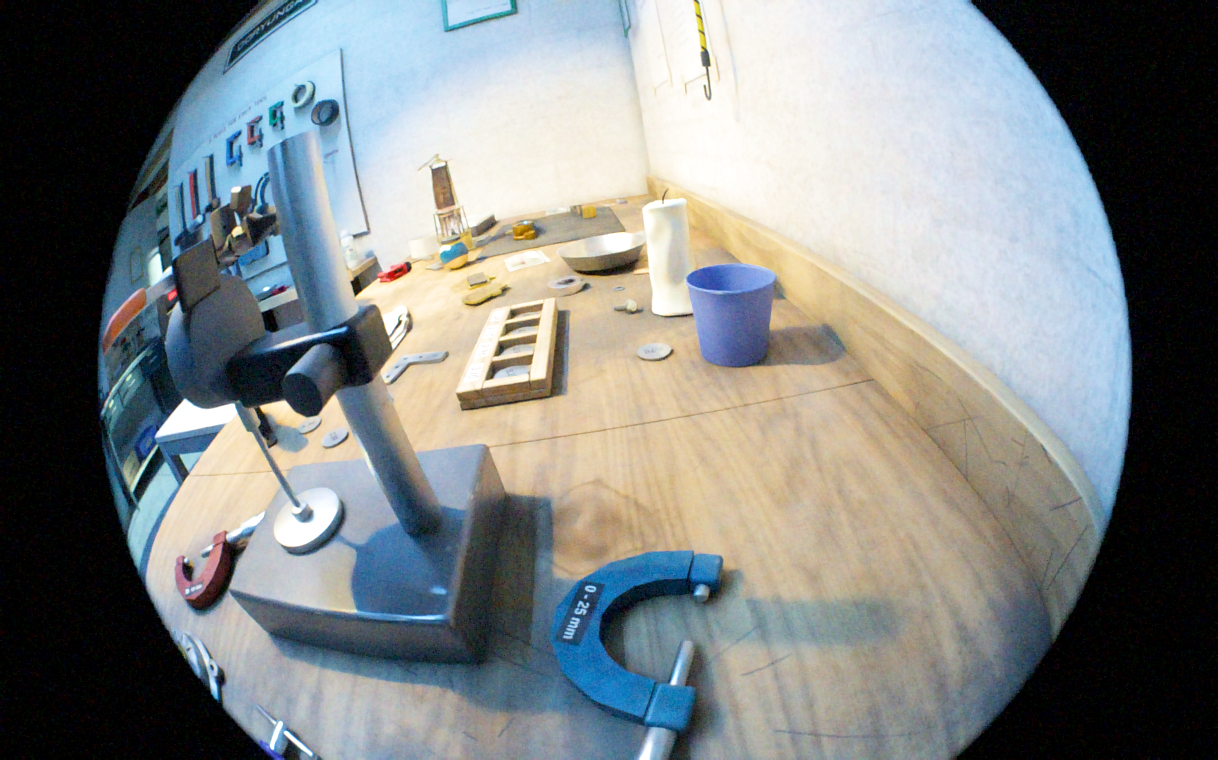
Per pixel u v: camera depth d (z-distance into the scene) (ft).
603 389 1.182
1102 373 0.301
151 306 7.625
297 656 0.511
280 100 3.453
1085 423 0.355
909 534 0.611
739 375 1.143
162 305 1.879
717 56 1.682
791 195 1.425
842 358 1.135
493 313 1.658
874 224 0.971
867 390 0.989
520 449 1.004
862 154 0.924
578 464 0.932
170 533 0.745
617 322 1.555
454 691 0.497
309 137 0.374
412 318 1.995
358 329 0.467
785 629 0.531
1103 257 0.244
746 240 1.836
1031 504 0.454
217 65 2.619
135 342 6.386
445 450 0.806
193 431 1.690
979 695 0.284
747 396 1.055
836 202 1.135
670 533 0.735
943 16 0.378
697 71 2.015
